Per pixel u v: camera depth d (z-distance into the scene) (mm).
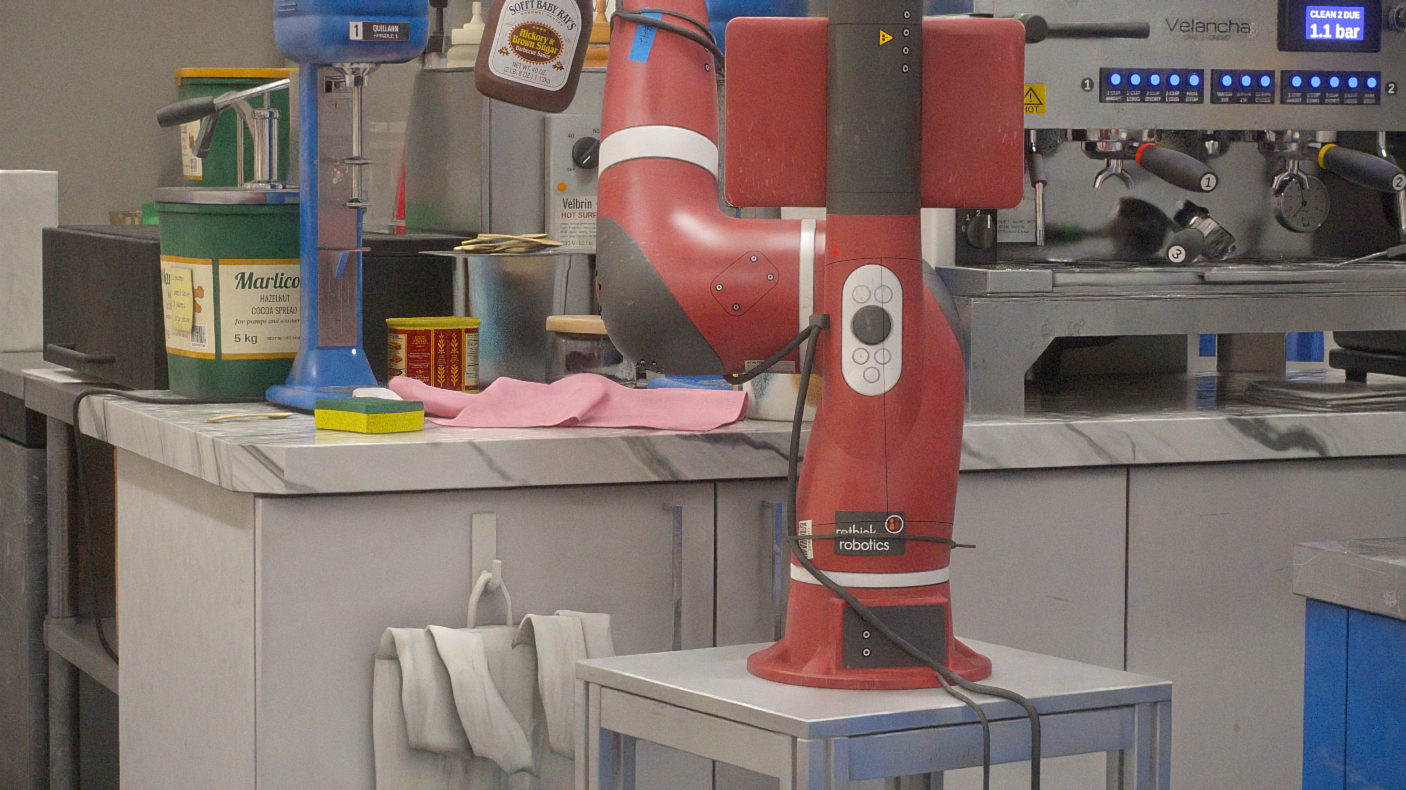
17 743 4415
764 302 2929
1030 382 3870
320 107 3507
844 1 2862
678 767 3277
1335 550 2516
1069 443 3390
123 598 3622
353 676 3146
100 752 4390
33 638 4347
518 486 3215
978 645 3081
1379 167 3507
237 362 3575
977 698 2792
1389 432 3532
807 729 2685
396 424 3222
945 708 2756
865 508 2859
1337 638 2526
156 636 3485
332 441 3131
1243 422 3464
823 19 2913
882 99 2858
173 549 3408
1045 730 2817
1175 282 3490
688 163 3000
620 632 3244
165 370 3790
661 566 3255
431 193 4161
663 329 2941
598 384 3373
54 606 4283
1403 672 2448
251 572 3128
